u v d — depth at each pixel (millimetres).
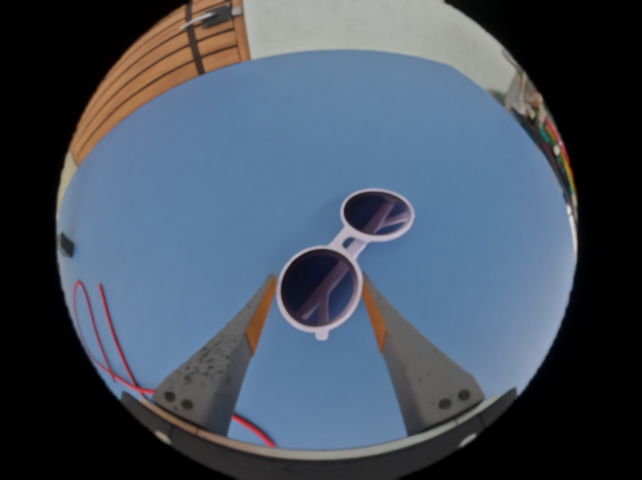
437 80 360
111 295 137
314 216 179
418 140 231
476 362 115
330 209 182
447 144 233
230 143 226
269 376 121
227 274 155
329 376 122
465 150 230
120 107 407
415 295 147
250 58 546
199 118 262
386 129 238
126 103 416
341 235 152
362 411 108
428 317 139
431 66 427
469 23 288
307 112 253
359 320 140
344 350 131
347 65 353
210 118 258
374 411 107
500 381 96
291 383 119
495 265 155
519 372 90
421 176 203
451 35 481
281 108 260
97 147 296
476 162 221
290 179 198
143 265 155
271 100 272
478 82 797
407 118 255
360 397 113
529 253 159
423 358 57
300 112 253
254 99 277
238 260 161
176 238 169
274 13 383
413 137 234
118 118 442
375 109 261
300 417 106
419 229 174
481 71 695
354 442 93
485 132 264
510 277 148
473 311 138
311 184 195
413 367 54
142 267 154
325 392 116
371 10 415
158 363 115
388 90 297
